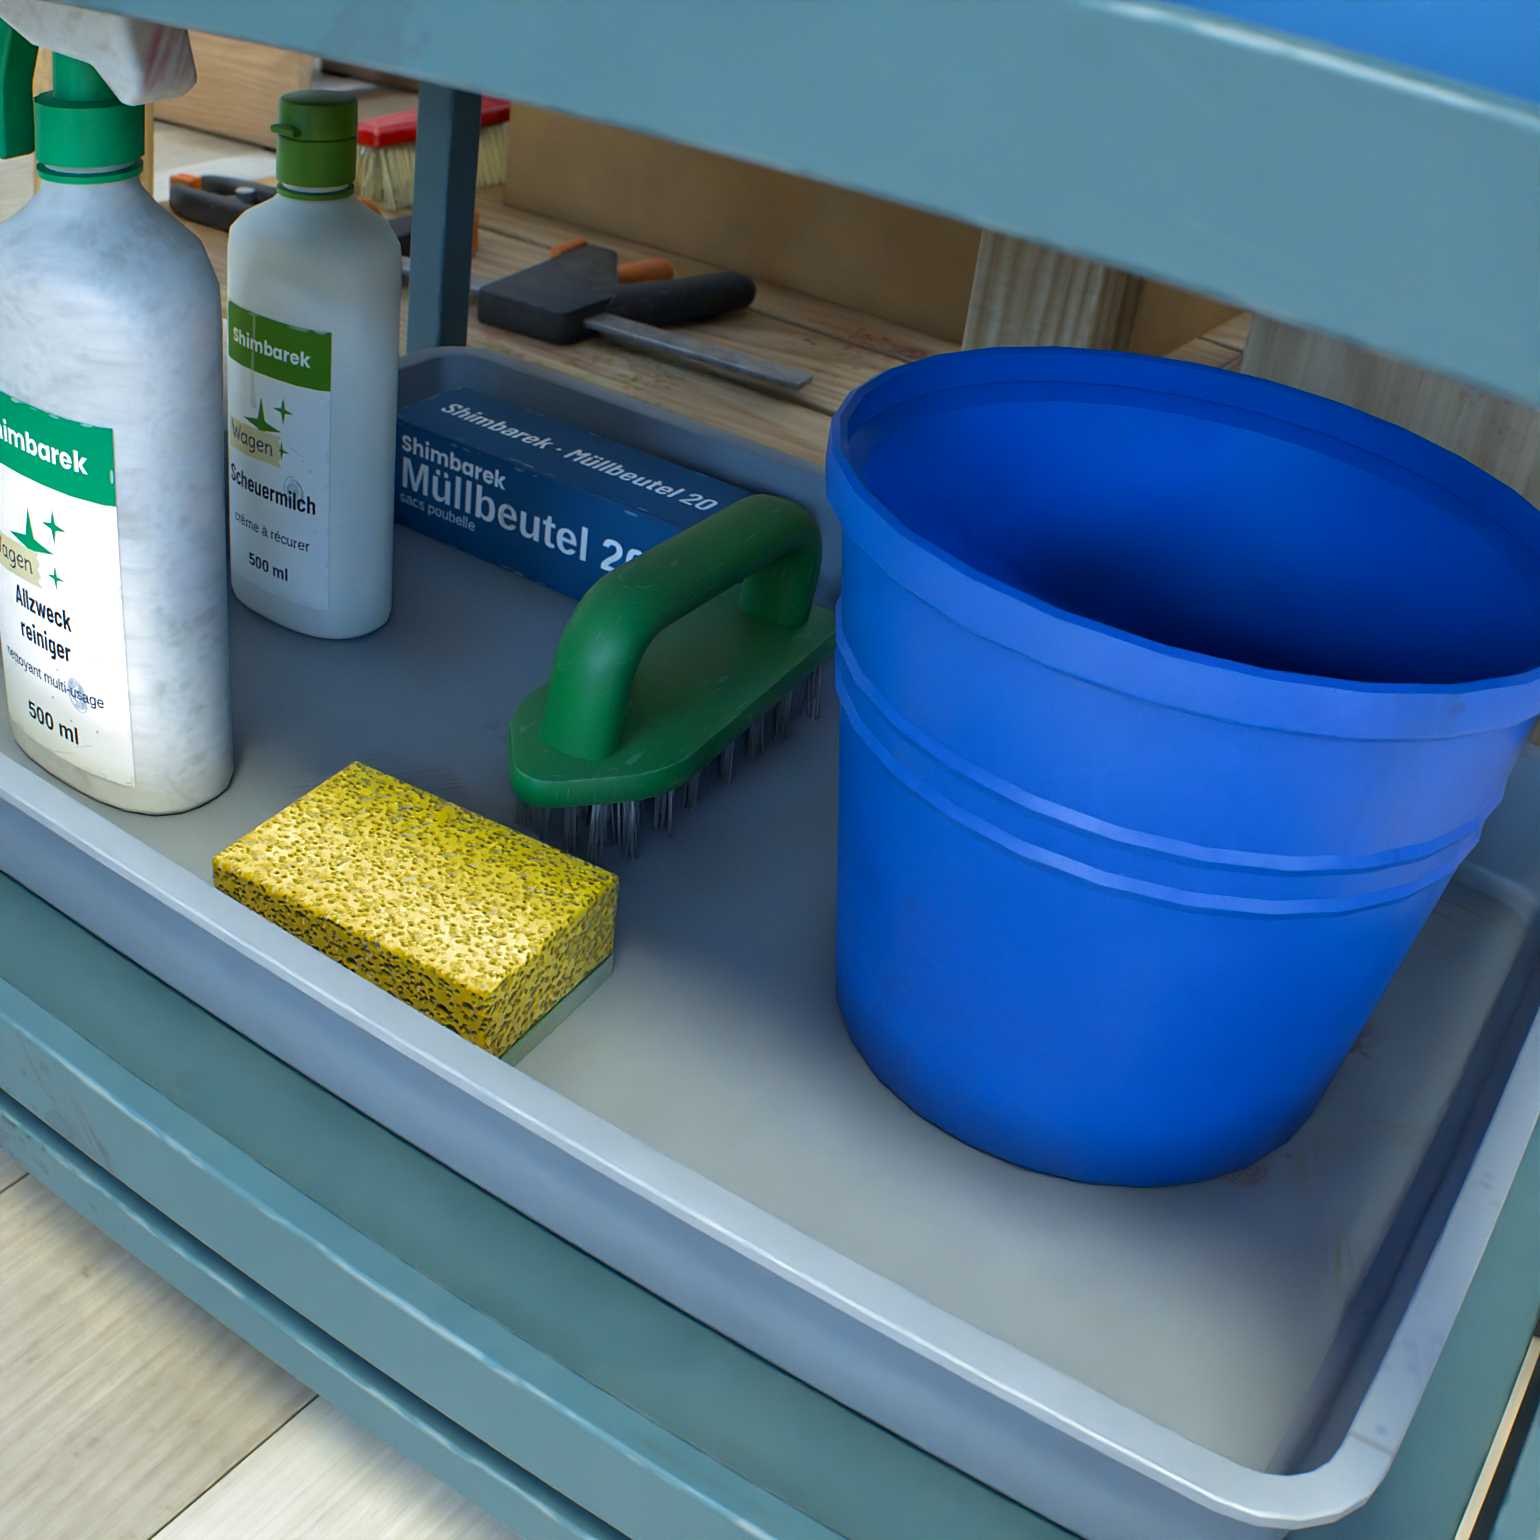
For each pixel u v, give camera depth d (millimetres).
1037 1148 466
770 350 1063
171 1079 464
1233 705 363
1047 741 391
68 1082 448
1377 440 509
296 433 617
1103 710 379
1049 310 765
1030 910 420
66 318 466
